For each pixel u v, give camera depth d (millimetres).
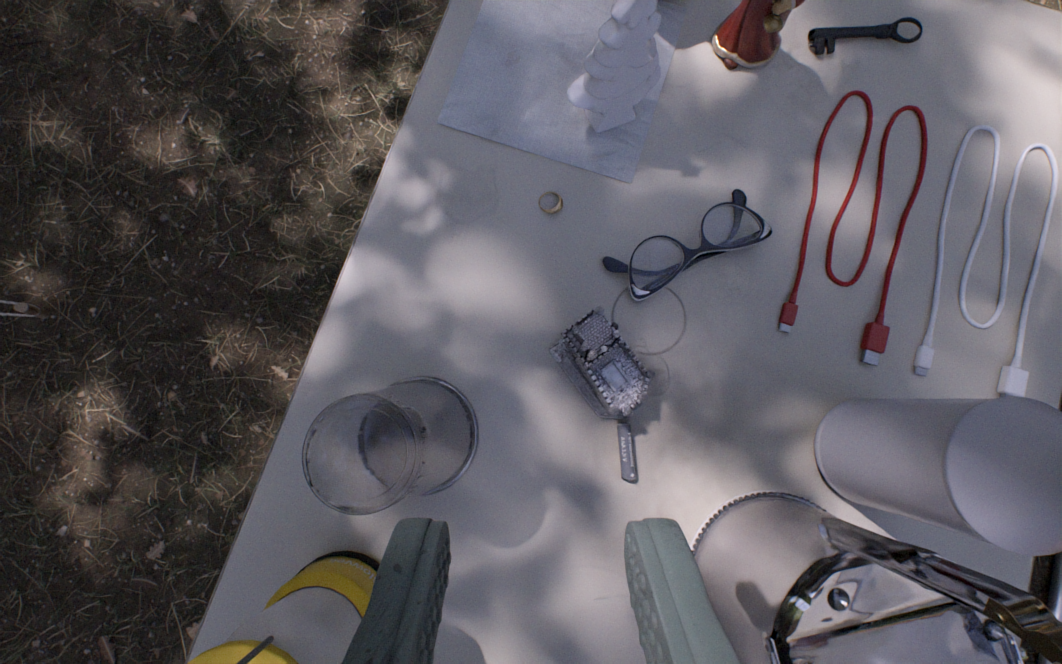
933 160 393
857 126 397
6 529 1018
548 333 371
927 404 279
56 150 1137
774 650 230
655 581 84
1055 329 373
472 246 381
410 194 387
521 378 366
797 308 369
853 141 395
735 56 395
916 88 402
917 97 401
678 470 357
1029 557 349
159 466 1038
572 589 345
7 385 1061
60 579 1004
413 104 398
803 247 378
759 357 369
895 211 387
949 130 397
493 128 394
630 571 99
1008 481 219
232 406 1052
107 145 1144
